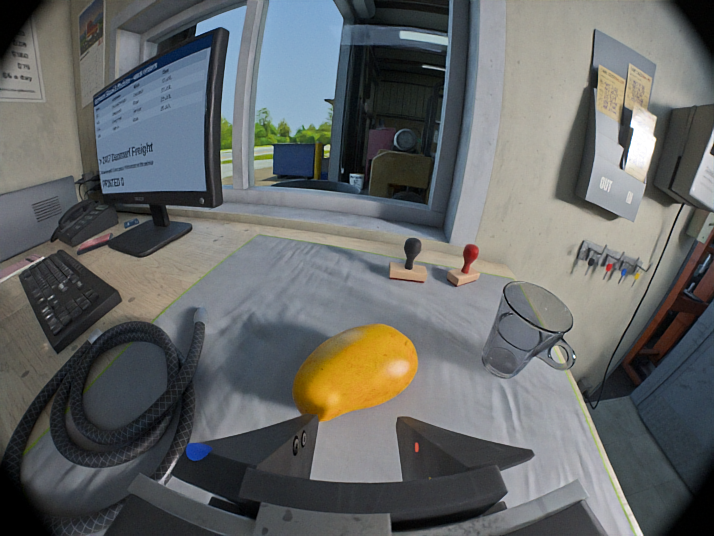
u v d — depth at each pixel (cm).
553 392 18.6
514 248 46.3
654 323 85.3
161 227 46.9
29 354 10.4
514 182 40.2
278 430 7.2
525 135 35.3
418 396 19.8
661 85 17.0
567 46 22.5
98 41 30.2
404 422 10.2
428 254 48.1
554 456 12.0
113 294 22.5
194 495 8.7
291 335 25.5
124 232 43.0
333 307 30.7
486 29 26.2
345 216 58.3
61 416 7.8
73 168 53.8
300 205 61.8
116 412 11.5
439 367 23.1
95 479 6.1
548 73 27.3
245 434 5.8
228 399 17.1
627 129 24.2
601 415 77.9
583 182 33.5
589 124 28.4
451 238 48.0
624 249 37.9
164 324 23.0
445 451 5.0
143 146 32.7
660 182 25.2
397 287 36.2
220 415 15.5
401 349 17.8
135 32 35.0
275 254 42.0
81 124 47.9
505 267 46.4
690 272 60.0
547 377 20.6
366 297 33.3
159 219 46.2
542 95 30.1
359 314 30.0
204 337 22.9
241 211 57.0
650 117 19.8
